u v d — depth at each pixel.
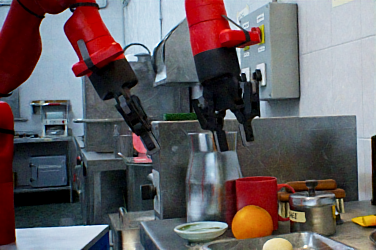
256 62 2.241
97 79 0.972
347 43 1.772
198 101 0.993
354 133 1.494
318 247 0.909
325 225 1.004
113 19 7.965
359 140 1.725
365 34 1.666
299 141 1.437
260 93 2.211
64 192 7.758
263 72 2.141
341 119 1.479
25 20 1.089
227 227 1.004
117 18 7.985
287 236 0.928
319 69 1.972
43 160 7.148
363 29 1.675
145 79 3.796
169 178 1.317
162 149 1.310
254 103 0.941
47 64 7.655
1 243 1.272
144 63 3.794
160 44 3.524
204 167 1.094
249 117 0.932
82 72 0.932
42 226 5.720
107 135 3.713
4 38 1.122
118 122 3.737
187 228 1.037
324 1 1.914
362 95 1.697
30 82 7.580
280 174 1.419
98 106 3.687
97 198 2.913
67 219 6.088
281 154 1.419
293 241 0.930
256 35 0.952
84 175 3.650
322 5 1.930
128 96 0.973
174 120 1.347
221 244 0.883
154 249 1.015
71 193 7.255
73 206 6.978
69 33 0.976
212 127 0.972
